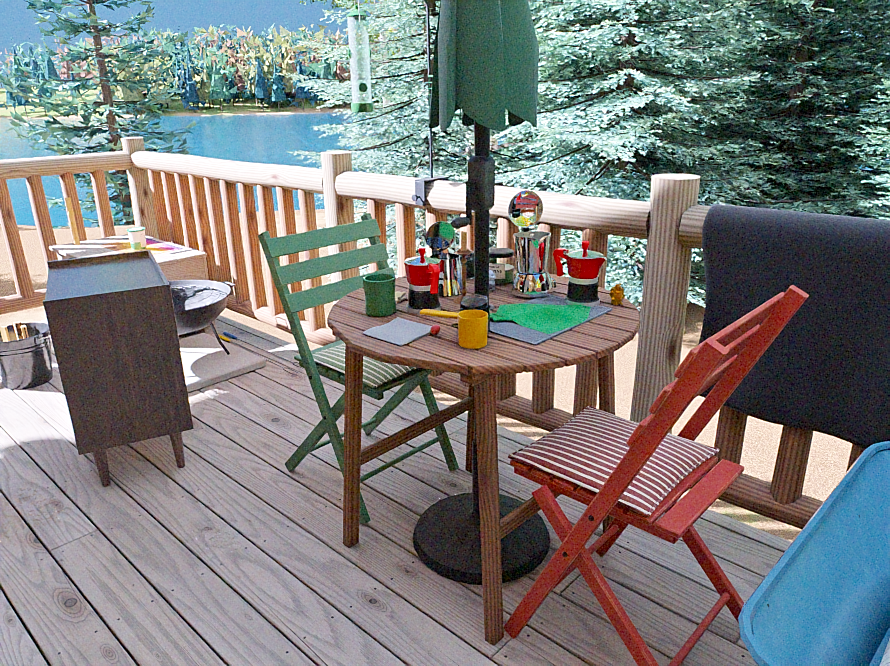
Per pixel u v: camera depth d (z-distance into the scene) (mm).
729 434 1882
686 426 1605
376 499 2197
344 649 1606
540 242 1753
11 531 2071
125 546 1991
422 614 1709
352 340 1525
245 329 3819
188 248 3732
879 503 1302
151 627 1685
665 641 1610
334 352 2121
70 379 2096
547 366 1388
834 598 1102
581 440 1546
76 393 2117
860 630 1129
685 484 1432
